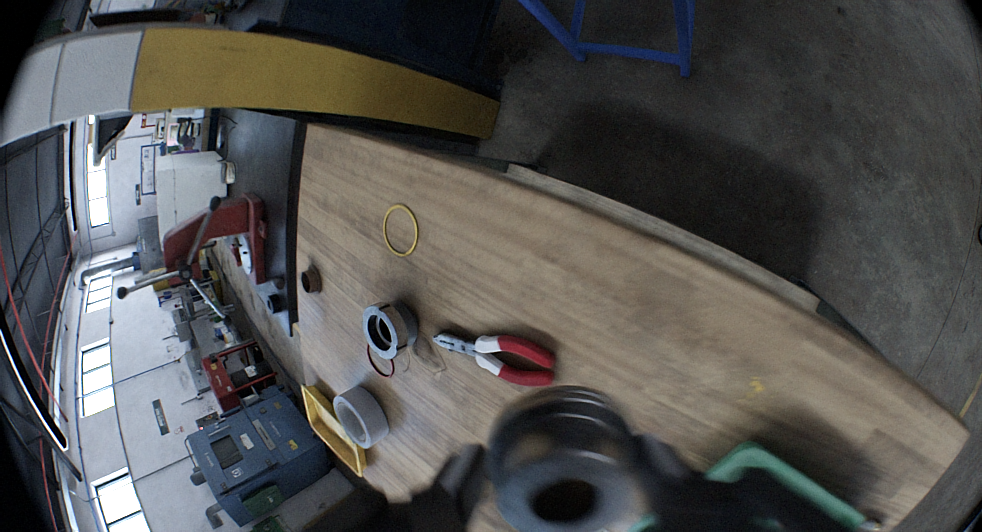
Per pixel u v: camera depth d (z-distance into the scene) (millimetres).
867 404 156
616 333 280
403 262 397
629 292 267
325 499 2756
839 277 704
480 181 317
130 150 3929
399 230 389
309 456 2659
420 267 383
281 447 2504
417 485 529
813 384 190
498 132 1230
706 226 931
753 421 224
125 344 2741
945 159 316
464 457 108
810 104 644
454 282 361
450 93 951
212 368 2935
